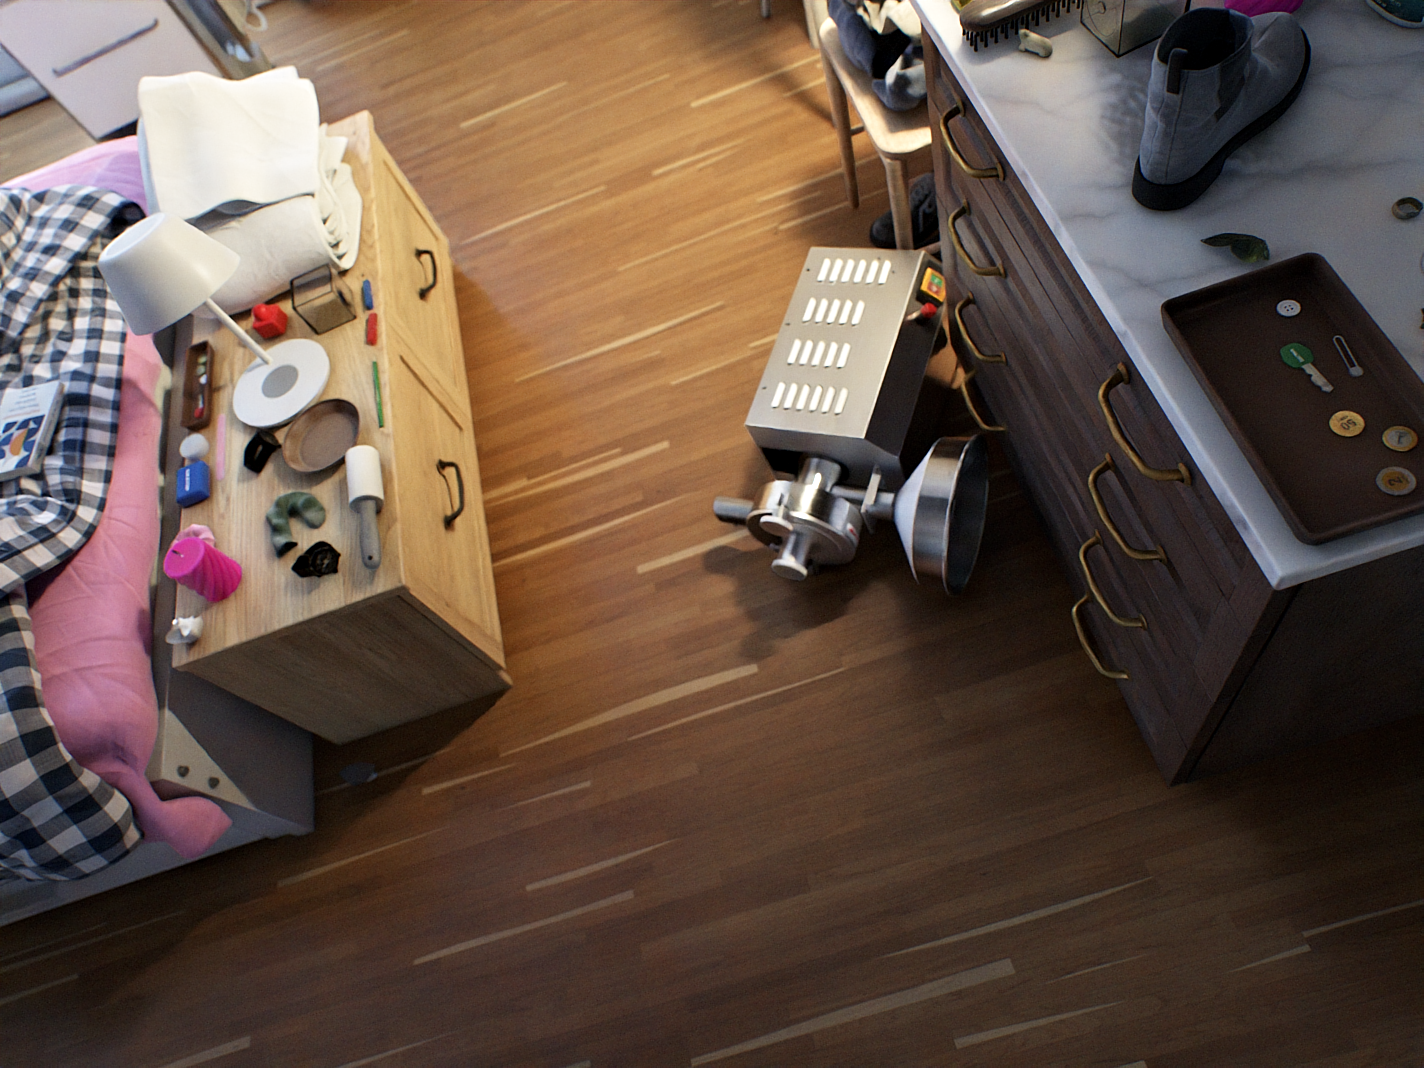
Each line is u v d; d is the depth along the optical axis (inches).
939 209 60.51
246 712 69.10
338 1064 63.89
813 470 68.10
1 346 71.69
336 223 73.43
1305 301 33.78
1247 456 31.36
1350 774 56.65
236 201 71.37
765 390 68.87
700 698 69.27
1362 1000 51.71
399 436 66.67
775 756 65.93
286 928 69.26
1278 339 33.37
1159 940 55.26
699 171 94.71
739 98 98.23
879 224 82.58
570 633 74.46
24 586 59.27
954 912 58.65
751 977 59.88
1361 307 32.18
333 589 59.51
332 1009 65.69
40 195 75.51
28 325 69.63
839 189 88.77
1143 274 36.18
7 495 64.09
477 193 101.98
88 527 61.28
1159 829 57.87
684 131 98.04
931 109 53.98
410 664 67.21
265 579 61.30
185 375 71.28
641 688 70.81
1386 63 37.79
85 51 103.31
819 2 81.08
